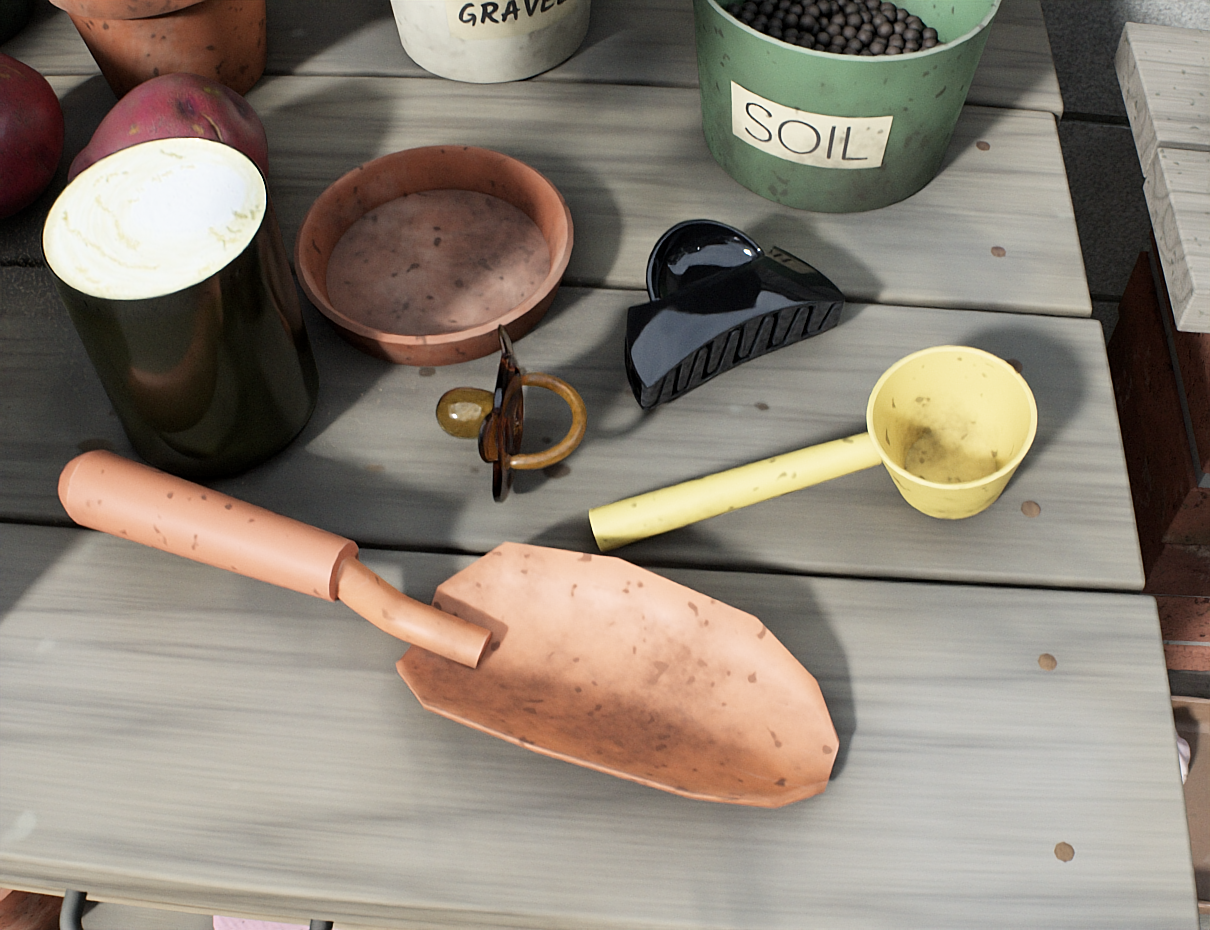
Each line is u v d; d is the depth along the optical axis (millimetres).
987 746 447
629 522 482
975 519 500
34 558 492
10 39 680
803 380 539
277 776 443
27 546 495
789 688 447
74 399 537
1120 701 456
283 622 477
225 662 467
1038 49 664
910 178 584
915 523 500
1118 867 422
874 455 477
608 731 439
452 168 590
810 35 592
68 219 447
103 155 529
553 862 426
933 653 468
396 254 573
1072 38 950
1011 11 683
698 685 452
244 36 616
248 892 424
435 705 428
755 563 491
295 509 505
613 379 540
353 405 533
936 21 605
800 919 414
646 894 420
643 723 445
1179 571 831
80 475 466
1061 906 415
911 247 581
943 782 440
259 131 562
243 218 445
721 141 593
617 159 614
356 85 648
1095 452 518
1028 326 555
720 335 511
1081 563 489
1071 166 1050
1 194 560
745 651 451
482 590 471
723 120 580
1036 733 450
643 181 605
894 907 416
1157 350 834
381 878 423
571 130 626
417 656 460
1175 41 731
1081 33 946
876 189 580
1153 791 436
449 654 457
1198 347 766
